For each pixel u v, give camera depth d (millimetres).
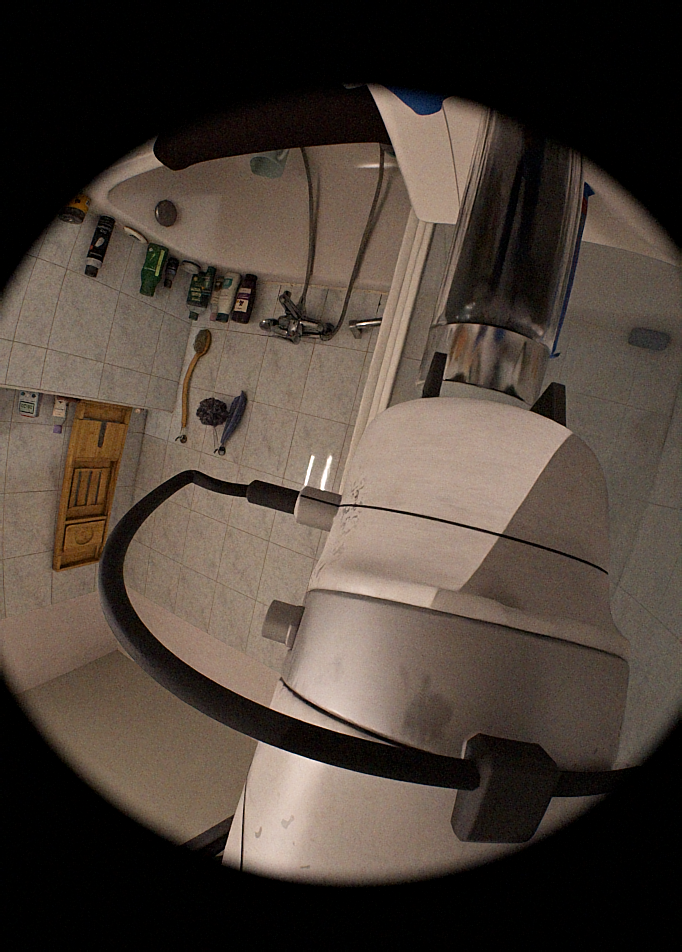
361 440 100
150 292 1125
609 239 215
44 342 909
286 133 498
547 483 75
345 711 53
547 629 51
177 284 1276
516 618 52
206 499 1412
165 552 1506
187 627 1496
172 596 1506
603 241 220
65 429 1190
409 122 169
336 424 1207
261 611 1347
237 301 1240
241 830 54
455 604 54
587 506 77
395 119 169
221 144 542
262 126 491
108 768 1053
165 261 1129
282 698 66
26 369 884
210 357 1376
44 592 1249
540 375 124
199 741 1322
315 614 69
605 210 188
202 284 1285
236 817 60
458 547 69
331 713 54
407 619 55
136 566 1577
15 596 1132
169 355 1351
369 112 427
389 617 57
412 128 173
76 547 1306
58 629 1344
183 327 1370
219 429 1374
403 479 80
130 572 1595
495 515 72
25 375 887
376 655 55
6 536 1066
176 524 1475
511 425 81
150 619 1577
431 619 54
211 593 1427
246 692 1405
